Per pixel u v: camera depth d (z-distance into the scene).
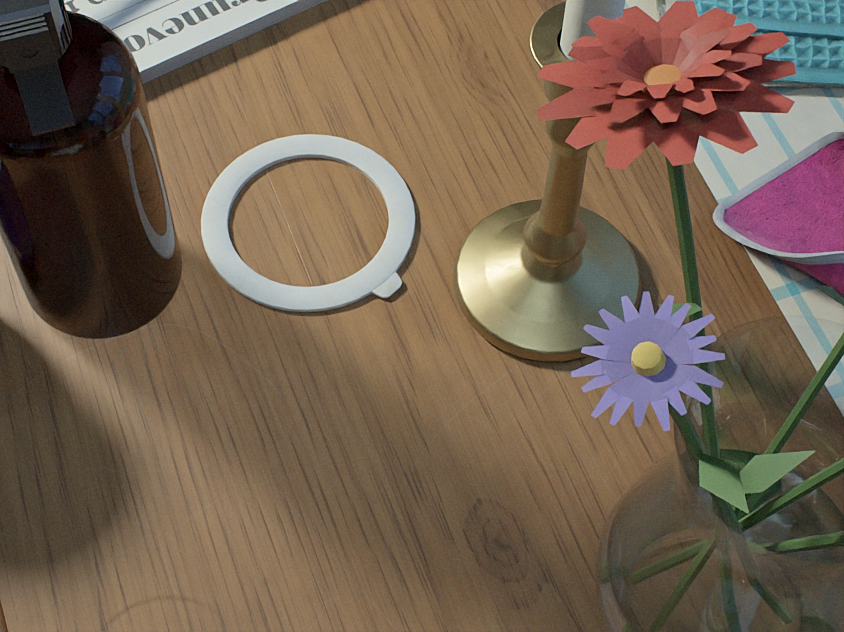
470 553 0.615
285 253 0.692
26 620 0.597
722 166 0.721
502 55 0.758
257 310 0.676
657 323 0.362
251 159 0.717
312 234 0.698
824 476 0.474
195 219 0.702
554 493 0.630
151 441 0.640
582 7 0.512
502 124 0.735
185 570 0.609
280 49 0.758
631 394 0.355
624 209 0.709
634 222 0.705
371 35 0.764
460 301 0.673
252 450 0.639
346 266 0.689
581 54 0.372
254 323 0.672
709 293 0.684
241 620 0.599
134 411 0.648
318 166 0.719
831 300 0.682
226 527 0.620
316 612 0.601
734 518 0.466
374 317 0.675
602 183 0.717
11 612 0.599
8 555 0.612
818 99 0.745
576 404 0.653
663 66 0.367
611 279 0.672
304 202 0.708
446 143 0.728
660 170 0.721
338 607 0.602
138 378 0.656
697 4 0.755
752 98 0.355
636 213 0.708
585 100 0.358
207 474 0.632
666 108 0.351
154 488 0.629
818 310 0.679
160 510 0.623
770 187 0.712
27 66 0.486
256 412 0.648
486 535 0.620
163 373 0.658
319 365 0.661
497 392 0.655
